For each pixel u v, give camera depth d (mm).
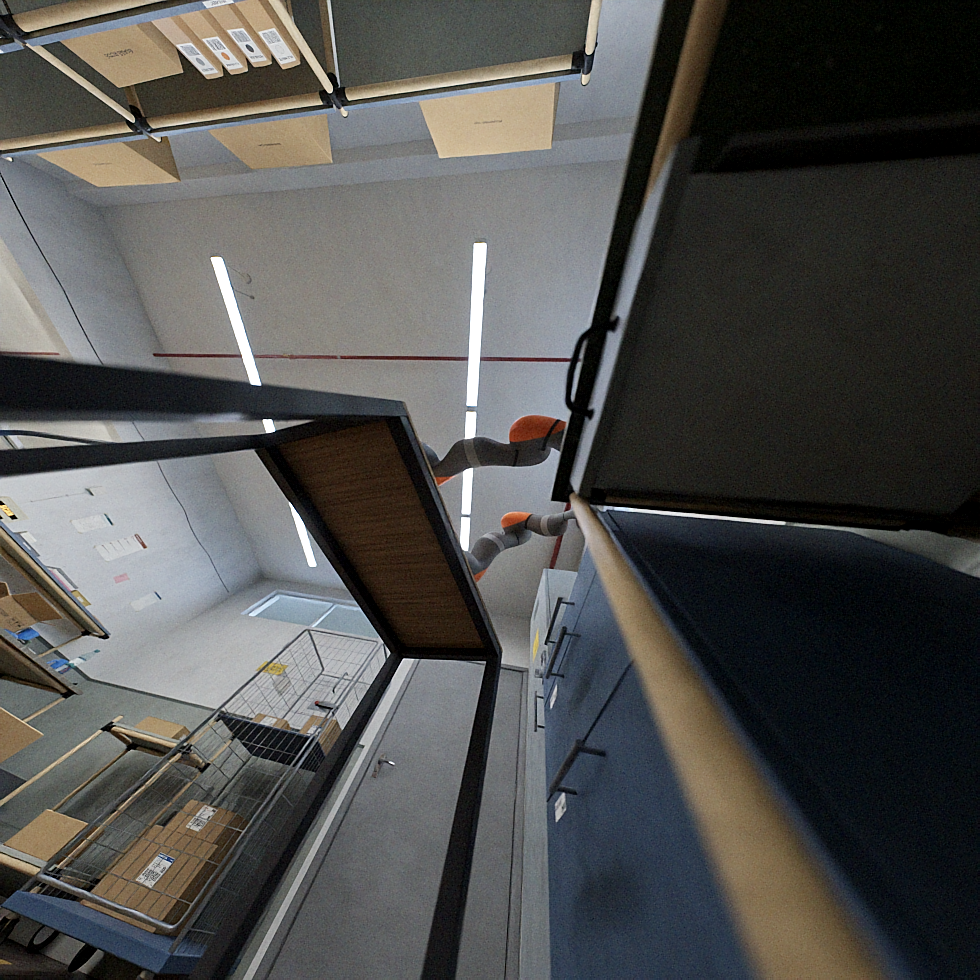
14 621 1716
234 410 251
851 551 483
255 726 1649
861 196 237
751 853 85
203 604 3370
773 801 97
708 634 277
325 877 1512
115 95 1155
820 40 268
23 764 1919
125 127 1183
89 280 2157
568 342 2032
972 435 301
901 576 406
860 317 272
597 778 410
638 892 274
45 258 1955
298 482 724
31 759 1948
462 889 451
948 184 226
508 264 1877
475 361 2003
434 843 1648
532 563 3098
